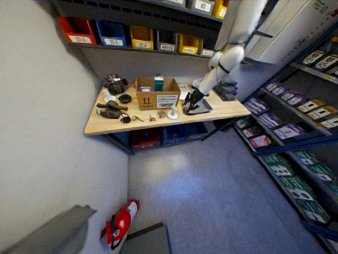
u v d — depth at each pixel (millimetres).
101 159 575
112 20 425
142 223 816
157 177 1082
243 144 1588
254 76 1049
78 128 420
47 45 312
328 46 706
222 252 763
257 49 690
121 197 780
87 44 386
